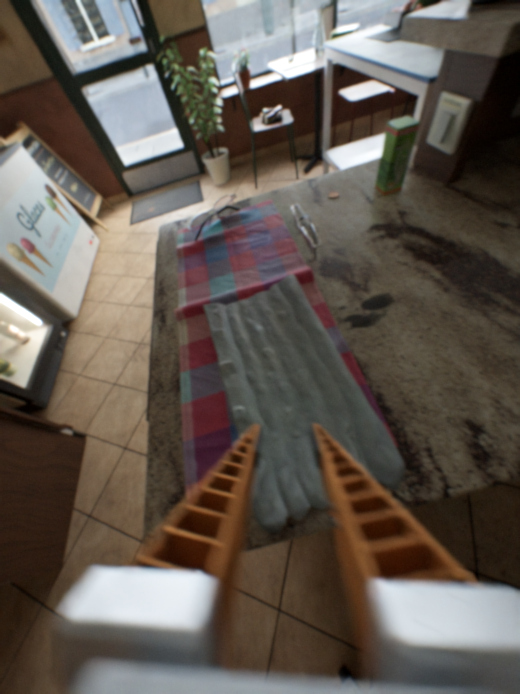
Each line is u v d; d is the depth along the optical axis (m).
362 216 0.470
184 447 0.291
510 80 0.440
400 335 0.319
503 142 0.518
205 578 0.052
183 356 0.365
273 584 0.887
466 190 0.454
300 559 0.911
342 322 0.347
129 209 2.839
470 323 0.310
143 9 1.989
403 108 2.864
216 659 0.052
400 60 1.169
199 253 0.502
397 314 0.337
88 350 1.711
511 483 0.917
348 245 0.432
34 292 1.592
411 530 0.071
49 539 1.018
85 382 1.560
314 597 0.850
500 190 0.437
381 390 0.285
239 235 0.510
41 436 1.106
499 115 0.481
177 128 2.608
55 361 1.610
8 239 1.474
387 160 0.450
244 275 0.439
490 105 0.382
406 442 0.252
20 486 0.971
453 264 0.366
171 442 0.298
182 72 2.281
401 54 1.220
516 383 0.263
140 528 1.062
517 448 0.233
